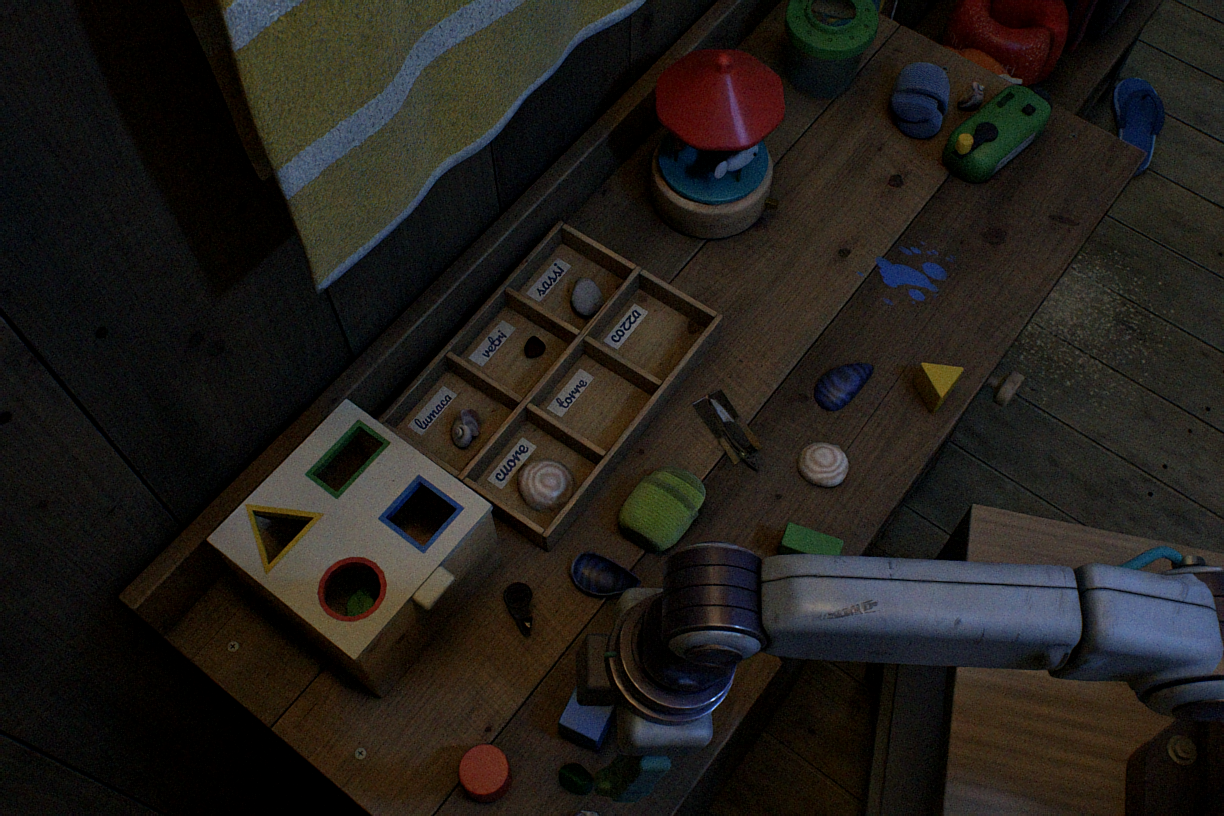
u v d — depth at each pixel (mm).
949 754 1100
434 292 1043
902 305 1123
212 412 891
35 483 772
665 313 1110
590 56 1068
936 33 1880
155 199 717
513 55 767
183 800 1244
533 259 1109
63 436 769
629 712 634
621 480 1038
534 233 1118
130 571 921
